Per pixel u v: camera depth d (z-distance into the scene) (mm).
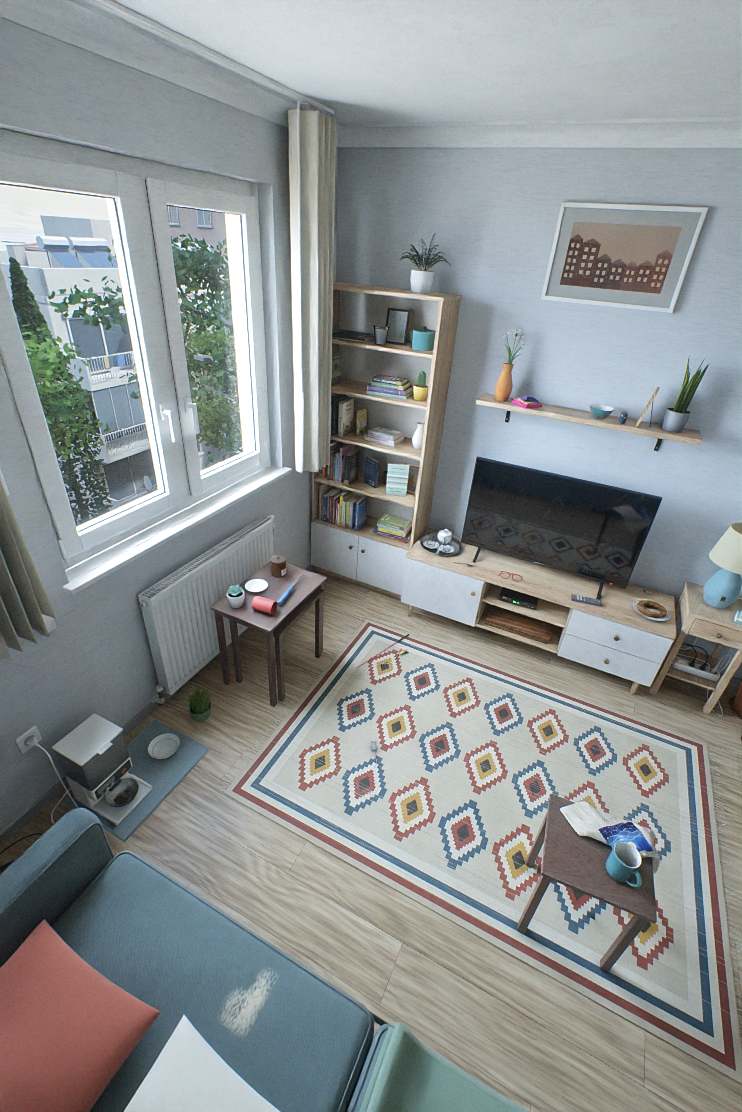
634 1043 1575
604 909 1892
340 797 2205
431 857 2012
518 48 1432
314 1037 1219
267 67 1753
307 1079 1156
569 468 2831
